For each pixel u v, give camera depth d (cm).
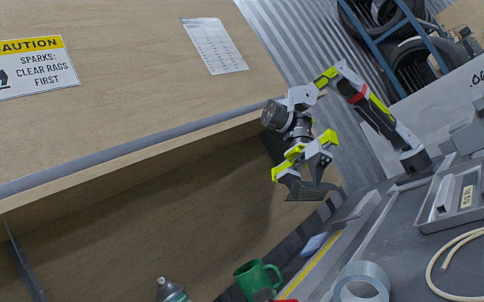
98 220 64.8
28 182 40.0
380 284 39.8
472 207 52.3
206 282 74.1
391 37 230.6
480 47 628.3
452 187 65.6
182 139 59.3
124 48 89.2
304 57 175.1
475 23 655.6
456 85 116.6
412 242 56.4
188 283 71.2
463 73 113.5
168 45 101.2
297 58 167.6
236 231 86.4
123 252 65.2
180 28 108.6
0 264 49.3
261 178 101.4
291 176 63.5
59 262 56.1
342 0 221.0
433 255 47.5
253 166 101.5
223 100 106.2
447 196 60.5
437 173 76.9
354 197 117.1
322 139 59.3
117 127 77.4
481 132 72.1
